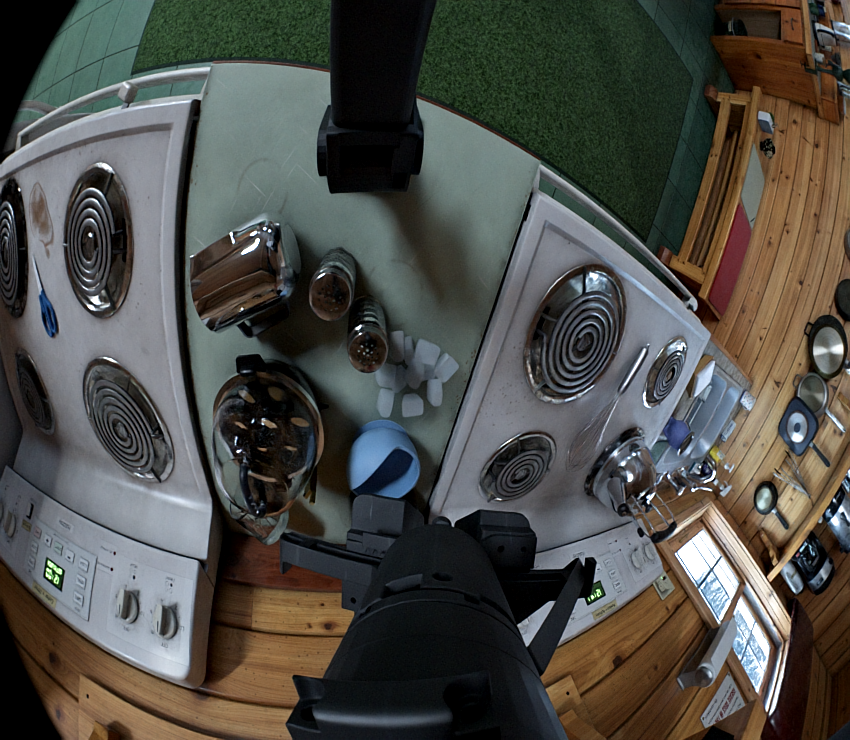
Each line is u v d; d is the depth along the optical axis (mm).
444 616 53
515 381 496
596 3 754
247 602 388
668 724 369
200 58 435
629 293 490
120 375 242
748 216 1163
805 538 695
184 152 172
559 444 633
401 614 54
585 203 469
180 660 183
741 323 1399
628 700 441
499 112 998
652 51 920
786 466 1008
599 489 738
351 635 52
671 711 400
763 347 1238
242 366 269
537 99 1001
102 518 213
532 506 722
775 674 454
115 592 157
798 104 586
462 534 118
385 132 145
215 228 238
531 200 363
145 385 261
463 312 411
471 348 444
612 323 491
